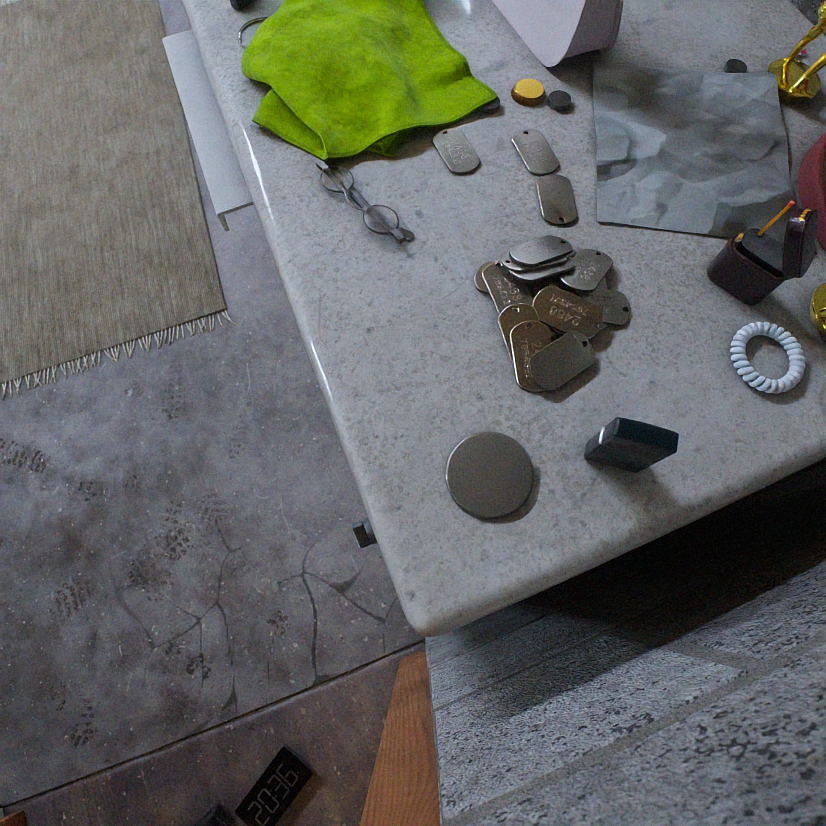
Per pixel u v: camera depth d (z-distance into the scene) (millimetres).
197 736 1018
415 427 339
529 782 235
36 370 1292
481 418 340
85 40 1727
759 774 164
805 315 362
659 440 274
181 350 1308
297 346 1305
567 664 401
